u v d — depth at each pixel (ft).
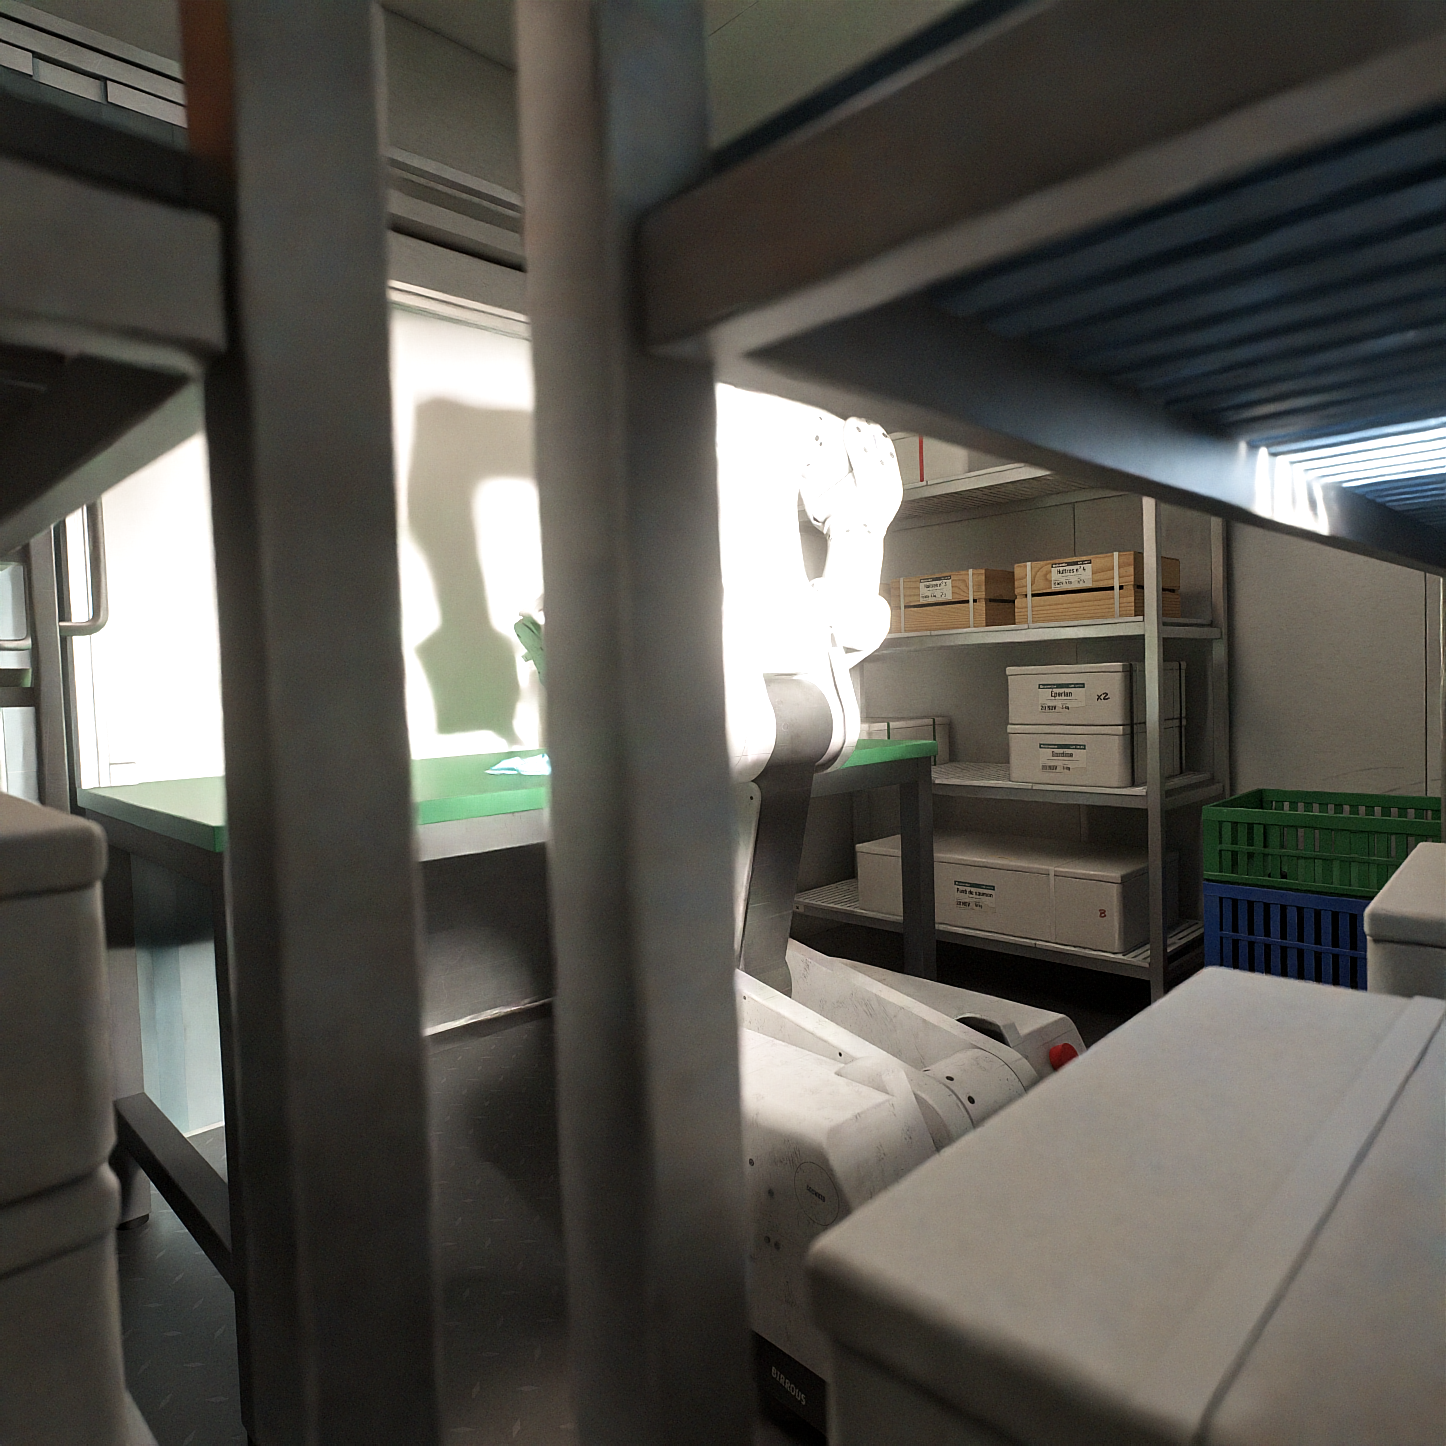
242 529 0.607
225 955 3.557
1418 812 7.272
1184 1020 1.253
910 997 4.784
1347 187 0.697
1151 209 0.744
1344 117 0.377
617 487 0.613
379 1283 0.648
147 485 5.413
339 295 0.626
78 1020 1.083
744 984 4.516
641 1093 0.629
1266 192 0.701
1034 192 0.433
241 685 0.623
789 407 4.782
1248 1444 0.572
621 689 0.619
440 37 7.592
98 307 0.552
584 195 0.617
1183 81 0.385
